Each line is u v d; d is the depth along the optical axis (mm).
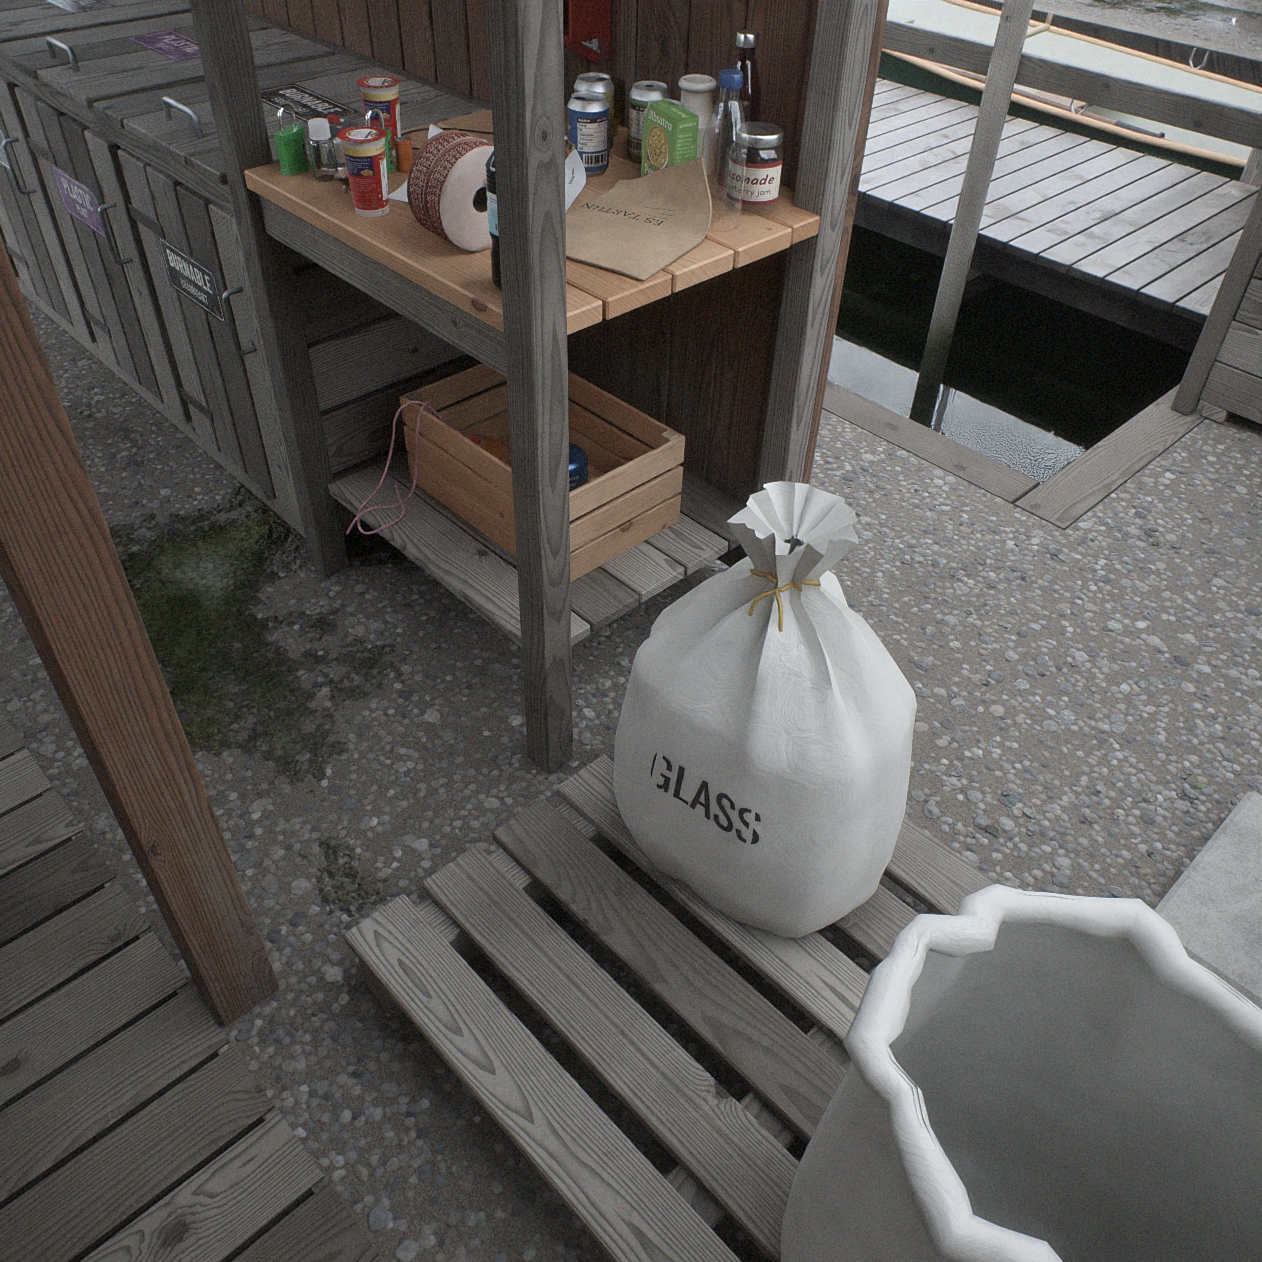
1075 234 3805
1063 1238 1225
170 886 1308
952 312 3920
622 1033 1417
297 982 1588
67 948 1615
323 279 1931
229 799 1838
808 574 1273
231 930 1431
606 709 2019
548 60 1140
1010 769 1934
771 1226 1245
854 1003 1457
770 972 1489
